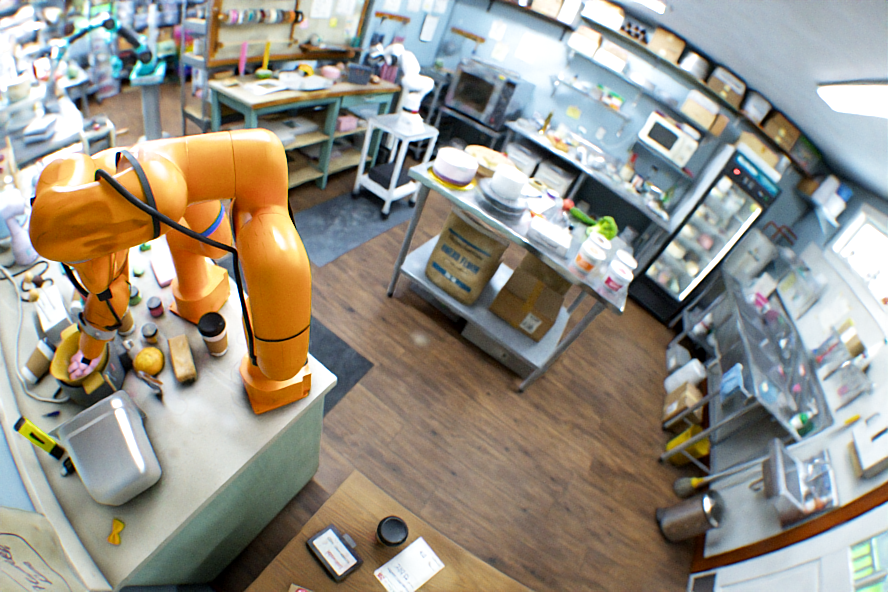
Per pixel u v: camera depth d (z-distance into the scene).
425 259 2.171
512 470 1.716
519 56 3.128
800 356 1.660
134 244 0.256
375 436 1.614
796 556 0.915
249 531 0.938
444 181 1.582
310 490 1.338
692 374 2.383
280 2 1.741
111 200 0.212
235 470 0.578
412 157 3.805
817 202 1.774
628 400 2.350
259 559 1.068
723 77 2.020
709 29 1.473
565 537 1.528
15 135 0.813
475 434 1.797
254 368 0.625
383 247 2.559
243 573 1.005
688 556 1.585
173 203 0.262
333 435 1.544
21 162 0.770
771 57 1.157
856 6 0.308
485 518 1.499
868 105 0.622
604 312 3.000
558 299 2.020
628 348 2.773
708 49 1.875
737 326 2.021
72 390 0.448
